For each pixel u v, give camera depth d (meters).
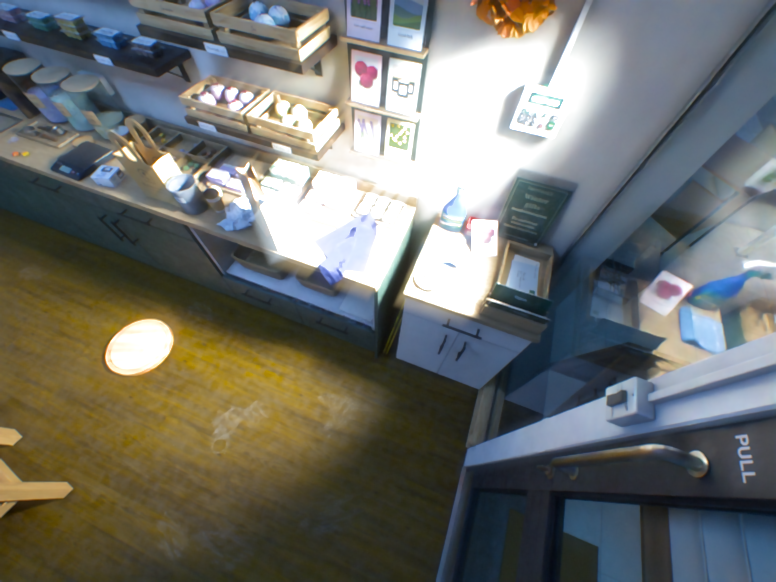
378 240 1.399
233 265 1.898
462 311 1.227
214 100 1.271
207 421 1.814
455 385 1.978
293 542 1.544
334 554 1.526
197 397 1.881
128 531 1.541
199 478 1.667
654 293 2.405
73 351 1.997
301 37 0.908
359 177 1.518
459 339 1.446
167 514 1.582
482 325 1.275
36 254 2.373
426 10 0.894
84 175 1.527
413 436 1.815
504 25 0.835
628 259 2.573
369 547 1.545
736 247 2.682
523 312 1.102
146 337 2.024
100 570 1.463
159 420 1.807
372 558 1.524
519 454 1.067
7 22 1.360
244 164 1.606
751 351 0.432
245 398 1.888
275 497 1.637
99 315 2.133
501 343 1.335
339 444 1.778
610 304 2.338
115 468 1.676
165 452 1.724
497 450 1.295
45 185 1.742
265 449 1.751
